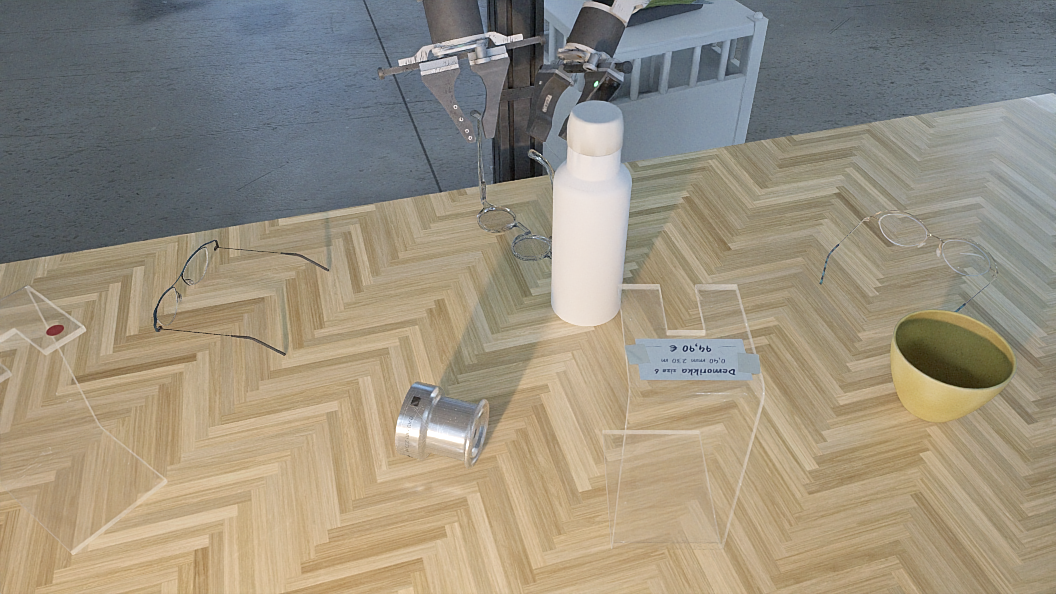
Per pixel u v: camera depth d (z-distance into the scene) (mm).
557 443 730
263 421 750
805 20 3221
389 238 958
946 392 690
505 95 1092
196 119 2641
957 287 889
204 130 2588
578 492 691
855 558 643
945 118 1167
